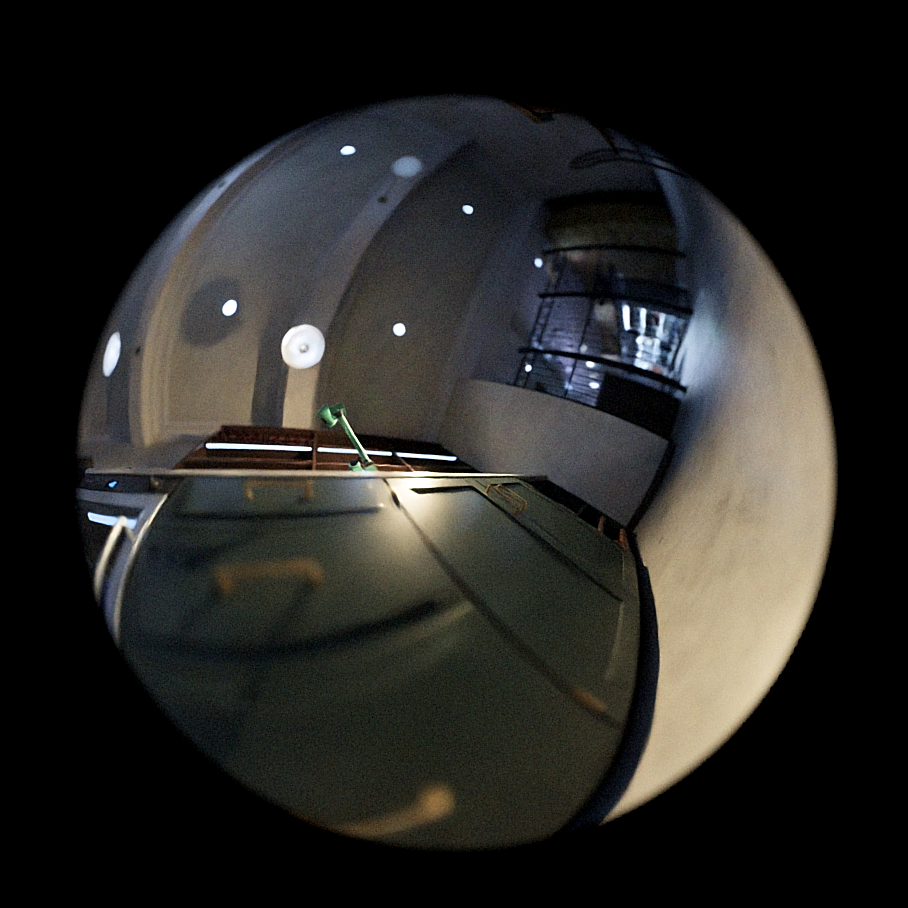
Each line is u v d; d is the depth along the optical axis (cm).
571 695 11.2
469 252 171.0
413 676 12.8
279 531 22.7
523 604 28.1
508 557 40.2
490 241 168.8
